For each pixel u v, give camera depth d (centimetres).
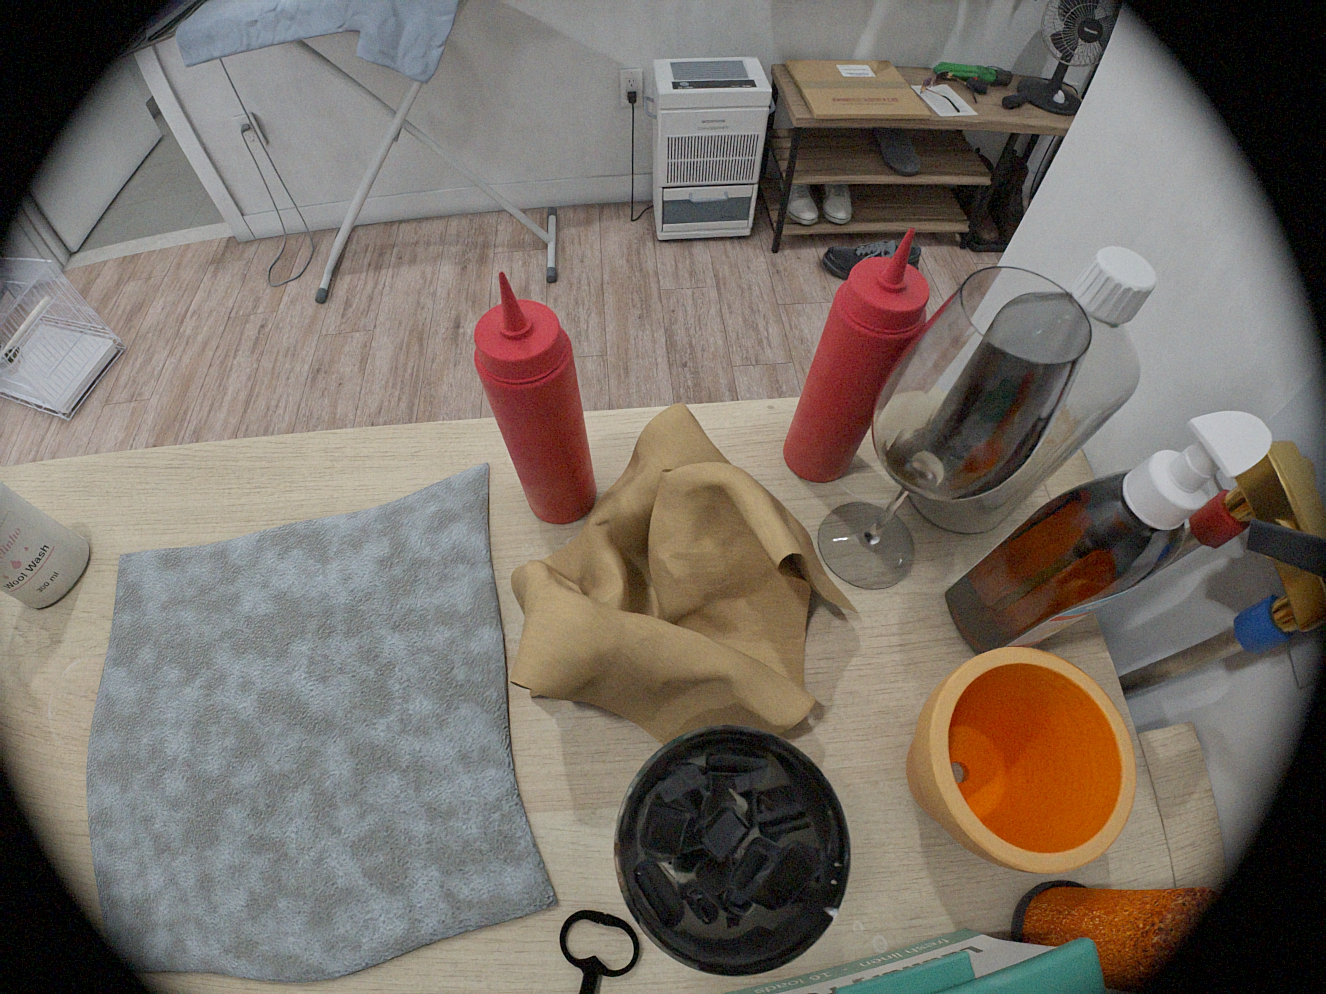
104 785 34.8
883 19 158.3
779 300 183.3
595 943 31.8
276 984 30.2
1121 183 39.5
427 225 204.3
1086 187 43.2
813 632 40.3
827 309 181.3
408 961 31.2
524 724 37.7
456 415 163.7
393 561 42.7
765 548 32.2
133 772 35.3
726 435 48.2
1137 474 25.7
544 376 31.0
